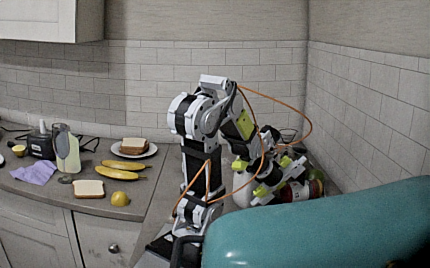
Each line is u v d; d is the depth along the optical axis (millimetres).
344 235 193
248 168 707
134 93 1367
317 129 1093
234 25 1362
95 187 850
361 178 661
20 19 1105
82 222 761
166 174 1012
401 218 187
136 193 858
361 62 783
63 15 1083
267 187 725
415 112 485
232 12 1367
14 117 1403
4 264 763
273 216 252
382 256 167
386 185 261
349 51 873
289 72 1322
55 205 747
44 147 1018
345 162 788
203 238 271
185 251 506
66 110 1384
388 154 557
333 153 896
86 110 1377
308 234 209
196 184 552
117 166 1007
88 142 1276
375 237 180
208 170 519
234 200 798
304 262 180
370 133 670
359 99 770
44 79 1404
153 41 1377
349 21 895
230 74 1342
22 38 1091
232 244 215
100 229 755
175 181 957
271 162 730
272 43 1338
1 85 1421
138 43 1382
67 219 765
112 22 1403
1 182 771
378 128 633
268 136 701
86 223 760
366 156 665
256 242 210
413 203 204
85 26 1176
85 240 755
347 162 774
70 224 763
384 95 631
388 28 651
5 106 1411
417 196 213
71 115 1381
